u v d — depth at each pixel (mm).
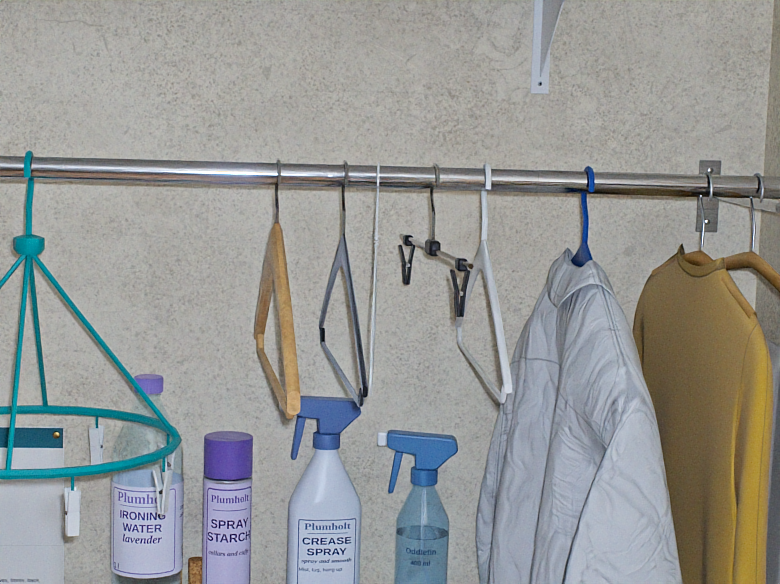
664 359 1768
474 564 1966
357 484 1936
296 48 1856
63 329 1872
